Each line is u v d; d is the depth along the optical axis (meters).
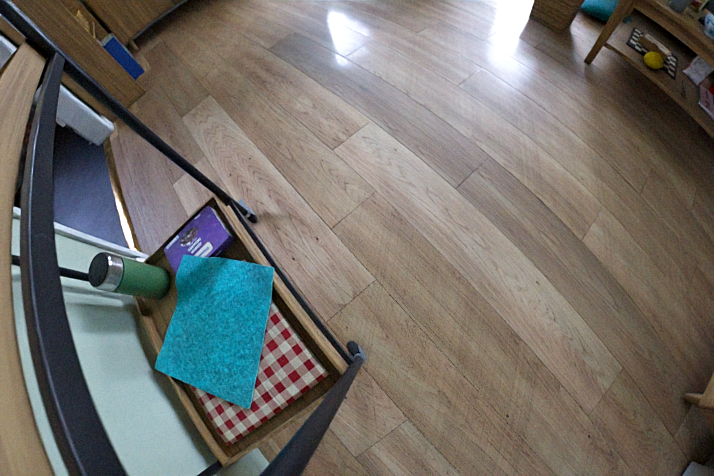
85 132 1.108
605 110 0.788
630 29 0.741
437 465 0.556
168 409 0.498
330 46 1.103
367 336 0.699
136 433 0.379
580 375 0.555
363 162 0.868
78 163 1.230
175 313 0.584
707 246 0.545
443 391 0.620
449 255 0.731
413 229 0.771
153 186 1.009
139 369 0.511
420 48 1.015
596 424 0.496
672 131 0.703
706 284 0.512
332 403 0.263
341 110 0.955
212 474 0.403
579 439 0.495
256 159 0.945
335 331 0.716
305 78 1.050
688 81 0.607
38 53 0.184
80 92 1.002
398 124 0.896
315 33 1.162
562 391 0.554
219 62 1.223
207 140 1.029
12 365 0.057
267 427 0.480
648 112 0.751
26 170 0.106
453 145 0.837
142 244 0.923
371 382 0.658
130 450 0.339
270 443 0.637
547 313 0.630
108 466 0.057
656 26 0.917
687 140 0.676
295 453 0.148
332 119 0.947
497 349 0.629
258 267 0.561
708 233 0.556
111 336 0.500
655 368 0.495
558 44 0.934
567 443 0.500
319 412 0.229
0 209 0.085
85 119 1.062
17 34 0.573
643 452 0.418
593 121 0.782
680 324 0.508
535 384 0.578
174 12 1.707
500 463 0.525
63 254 0.500
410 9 1.134
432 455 0.568
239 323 0.541
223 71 1.184
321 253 0.793
